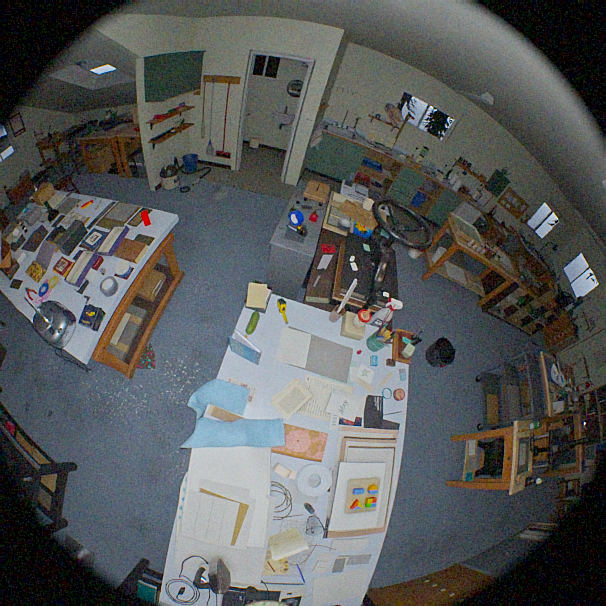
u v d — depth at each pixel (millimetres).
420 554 1105
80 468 958
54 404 1132
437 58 1087
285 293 2191
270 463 844
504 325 3111
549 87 302
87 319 921
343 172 3631
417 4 348
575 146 533
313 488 810
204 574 424
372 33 1173
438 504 1455
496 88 876
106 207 1400
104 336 1098
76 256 1109
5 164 1308
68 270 1053
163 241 1566
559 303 2356
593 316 2239
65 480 765
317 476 888
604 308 1930
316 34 1463
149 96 1566
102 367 1500
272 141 3938
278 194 3242
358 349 1300
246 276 2358
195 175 3118
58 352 1378
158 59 1182
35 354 1243
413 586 769
